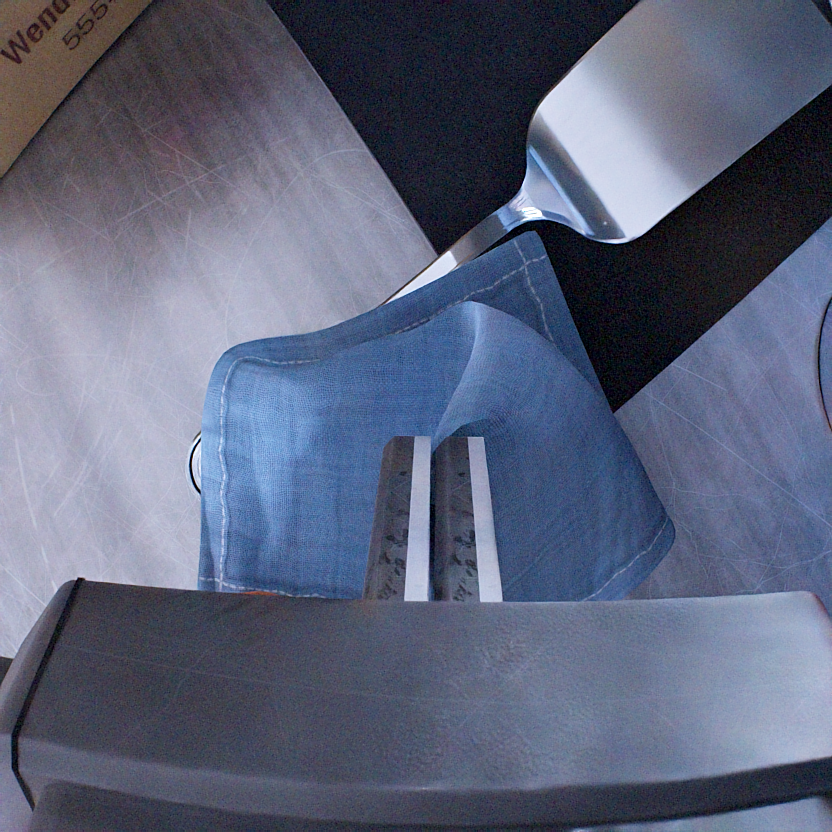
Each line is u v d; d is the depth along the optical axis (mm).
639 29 224
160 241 250
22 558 242
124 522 241
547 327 230
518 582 181
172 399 244
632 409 234
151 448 243
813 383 230
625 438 199
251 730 63
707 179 221
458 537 108
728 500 229
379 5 250
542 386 171
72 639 71
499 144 242
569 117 235
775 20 206
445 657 71
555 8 246
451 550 105
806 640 70
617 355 232
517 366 170
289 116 251
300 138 250
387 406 218
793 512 226
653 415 233
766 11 207
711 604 75
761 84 211
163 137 254
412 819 58
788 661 68
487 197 240
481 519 112
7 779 60
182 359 245
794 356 231
